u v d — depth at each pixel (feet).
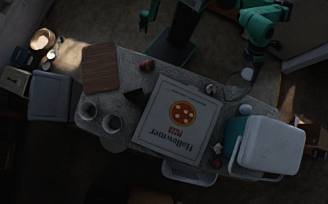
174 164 5.323
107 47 2.747
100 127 2.623
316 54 4.409
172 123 2.608
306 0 2.997
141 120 2.563
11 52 4.595
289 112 6.347
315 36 3.961
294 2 3.180
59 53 5.565
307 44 4.534
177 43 4.992
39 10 5.144
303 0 3.061
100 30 5.823
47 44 5.193
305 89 6.620
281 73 6.485
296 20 3.877
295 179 6.083
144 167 5.498
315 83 6.766
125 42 5.871
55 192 5.007
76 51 5.645
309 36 4.137
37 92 2.817
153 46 5.129
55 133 5.270
